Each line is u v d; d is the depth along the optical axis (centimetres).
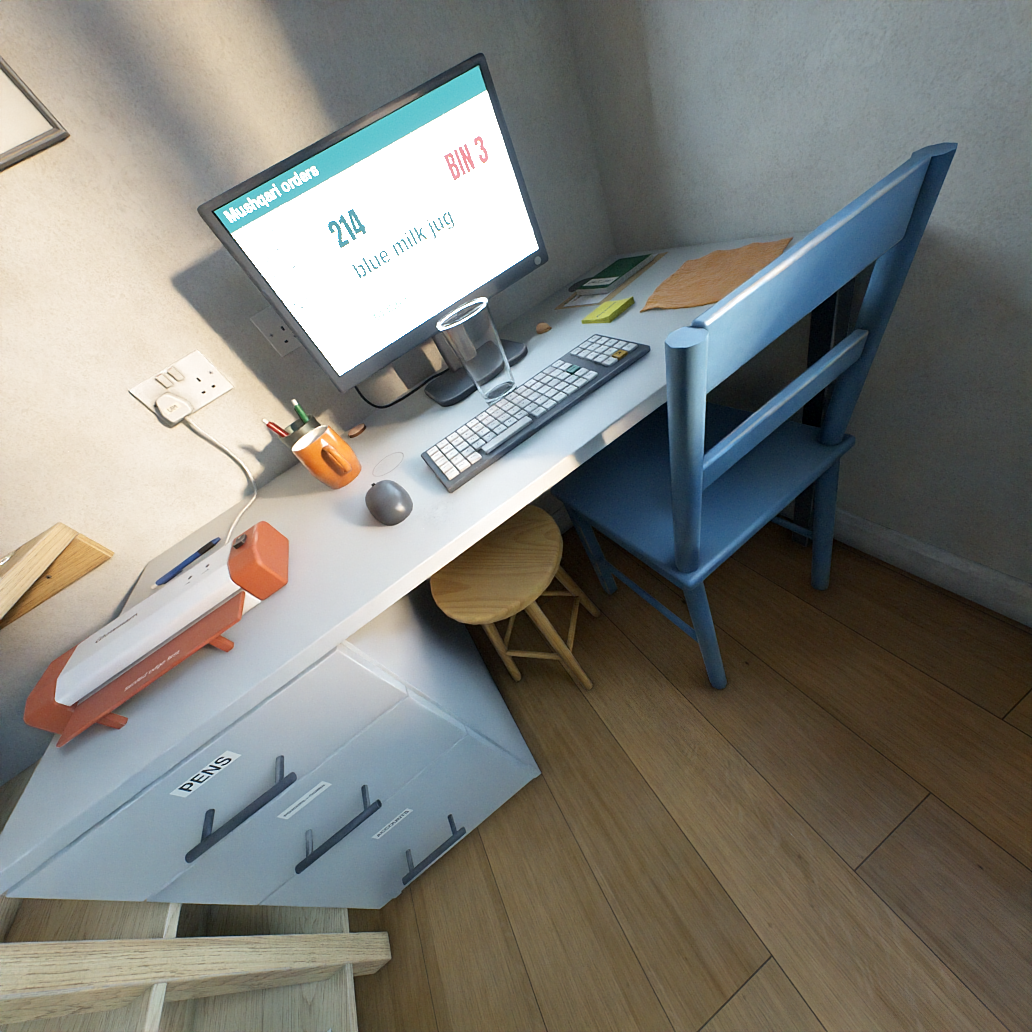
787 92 56.9
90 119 57.0
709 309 34.3
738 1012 57.6
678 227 84.2
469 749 67.5
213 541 75.3
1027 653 71.0
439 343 79.8
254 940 59.6
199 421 79.1
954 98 45.4
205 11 57.3
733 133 65.4
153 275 67.0
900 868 60.4
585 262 100.8
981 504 68.8
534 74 78.3
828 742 73.8
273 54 62.0
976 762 64.6
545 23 75.5
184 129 61.3
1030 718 65.5
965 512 71.8
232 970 54.9
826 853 64.5
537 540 80.8
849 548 96.6
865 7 46.6
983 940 53.5
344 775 55.5
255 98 63.2
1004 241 48.8
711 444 79.0
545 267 96.7
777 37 54.3
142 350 70.6
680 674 92.7
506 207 70.4
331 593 48.1
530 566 76.5
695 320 34.1
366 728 53.4
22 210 57.9
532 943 71.5
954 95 45.3
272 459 88.4
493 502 47.2
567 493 87.1
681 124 71.2
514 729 95.3
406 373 93.1
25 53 52.3
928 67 45.6
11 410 66.5
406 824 69.2
